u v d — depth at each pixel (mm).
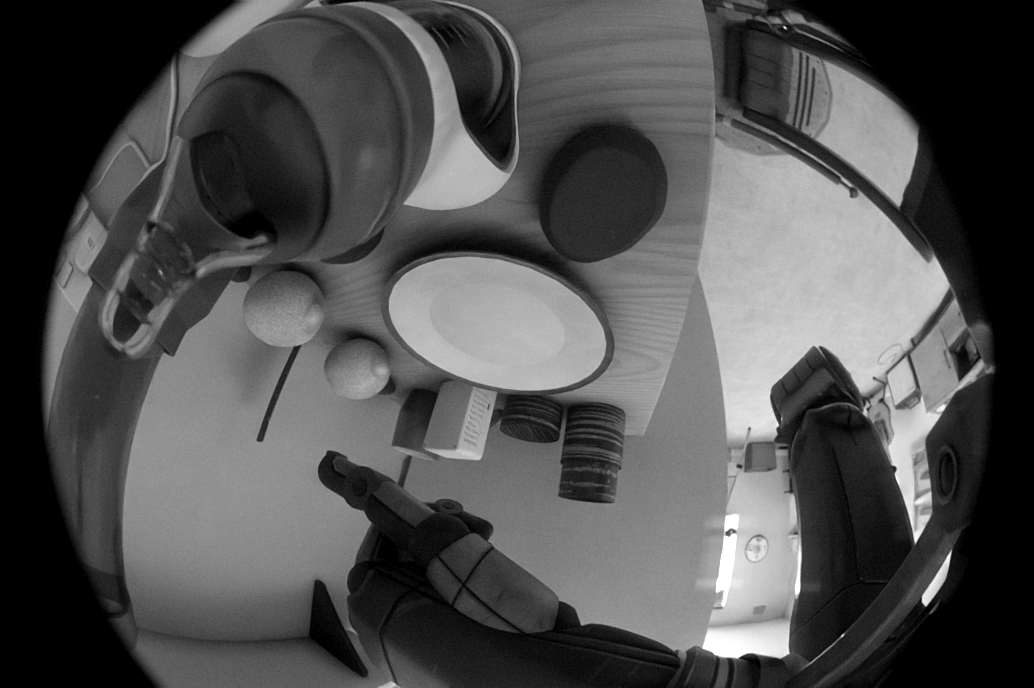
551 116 92
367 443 494
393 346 324
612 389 318
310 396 375
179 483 161
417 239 175
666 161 99
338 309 269
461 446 315
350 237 52
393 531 82
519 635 56
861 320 852
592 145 86
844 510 61
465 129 59
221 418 233
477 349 284
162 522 122
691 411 479
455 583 66
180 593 105
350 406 455
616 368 277
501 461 537
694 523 389
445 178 75
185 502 164
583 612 369
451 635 54
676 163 98
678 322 198
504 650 51
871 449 75
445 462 566
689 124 77
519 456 532
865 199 372
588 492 313
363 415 485
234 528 226
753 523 2596
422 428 400
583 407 362
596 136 84
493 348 276
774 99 213
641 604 350
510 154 85
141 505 98
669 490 428
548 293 187
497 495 507
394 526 83
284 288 184
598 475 320
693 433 460
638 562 387
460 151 65
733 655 1299
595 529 434
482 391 352
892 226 338
